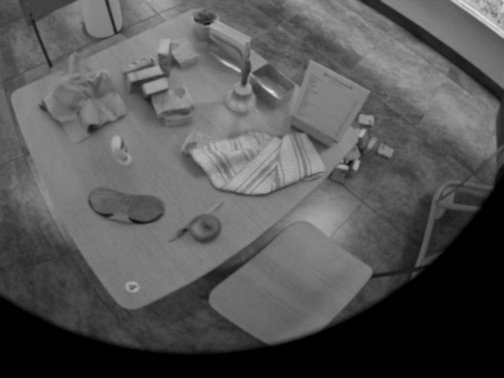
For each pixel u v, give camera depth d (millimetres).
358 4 2373
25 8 1159
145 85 761
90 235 514
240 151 661
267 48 2027
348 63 1881
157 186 628
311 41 2062
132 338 640
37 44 2062
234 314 523
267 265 656
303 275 608
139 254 488
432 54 1864
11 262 855
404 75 1747
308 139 689
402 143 1355
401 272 438
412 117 1479
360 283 534
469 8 1678
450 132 1324
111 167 662
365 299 690
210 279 914
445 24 1819
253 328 473
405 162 1255
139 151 702
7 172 1268
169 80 885
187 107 751
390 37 2046
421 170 1187
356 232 1007
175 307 796
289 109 791
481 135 1226
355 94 586
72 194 593
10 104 1633
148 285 427
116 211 554
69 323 653
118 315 738
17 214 1084
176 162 680
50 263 907
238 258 997
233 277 632
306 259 653
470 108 1418
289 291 569
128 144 717
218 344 625
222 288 603
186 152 676
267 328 466
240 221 553
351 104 604
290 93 794
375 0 2279
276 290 579
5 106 1616
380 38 2045
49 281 825
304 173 609
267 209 572
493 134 1193
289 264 649
